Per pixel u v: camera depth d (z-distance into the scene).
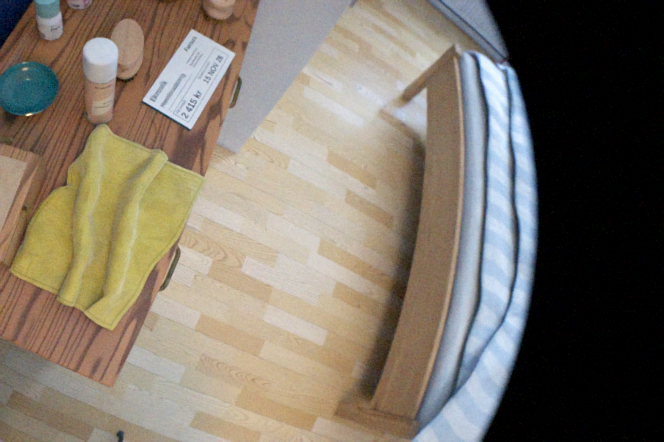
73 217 0.679
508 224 0.839
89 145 0.681
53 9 0.687
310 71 1.652
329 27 0.781
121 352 0.636
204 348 1.427
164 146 0.708
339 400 1.318
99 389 1.424
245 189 1.550
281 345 1.401
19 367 1.462
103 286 0.650
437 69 1.275
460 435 0.674
